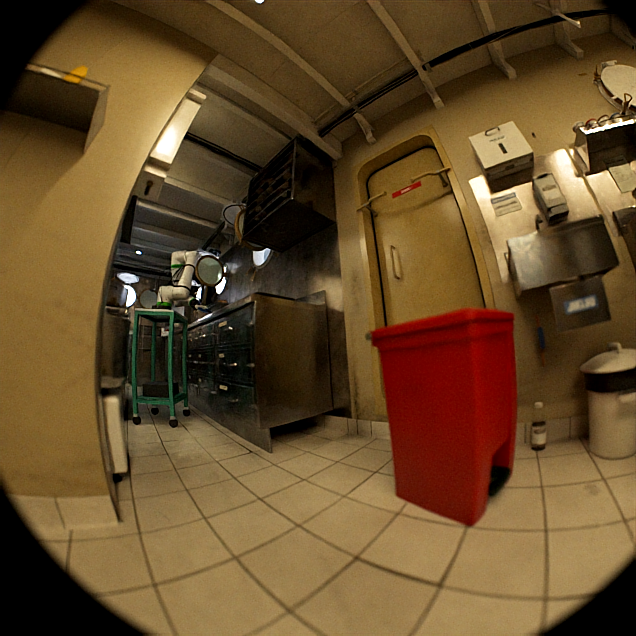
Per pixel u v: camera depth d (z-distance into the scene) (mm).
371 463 897
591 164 642
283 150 1689
